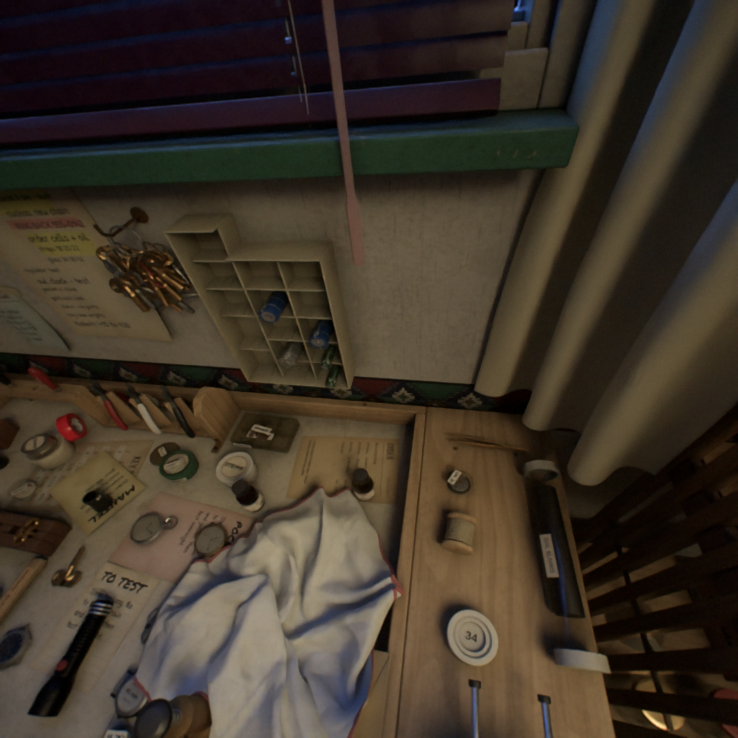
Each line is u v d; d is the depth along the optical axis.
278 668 0.414
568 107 0.283
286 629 0.464
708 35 0.198
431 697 0.372
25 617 0.503
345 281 0.478
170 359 0.694
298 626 0.466
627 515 0.887
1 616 0.495
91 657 0.463
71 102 0.320
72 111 0.359
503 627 0.408
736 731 0.507
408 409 0.647
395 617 0.424
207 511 0.592
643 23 0.228
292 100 0.294
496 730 0.351
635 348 0.311
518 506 0.505
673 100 0.222
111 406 0.660
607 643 0.657
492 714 0.359
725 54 0.202
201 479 0.637
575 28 0.257
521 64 0.276
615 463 0.430
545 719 0.325
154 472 0.656
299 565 0.515
